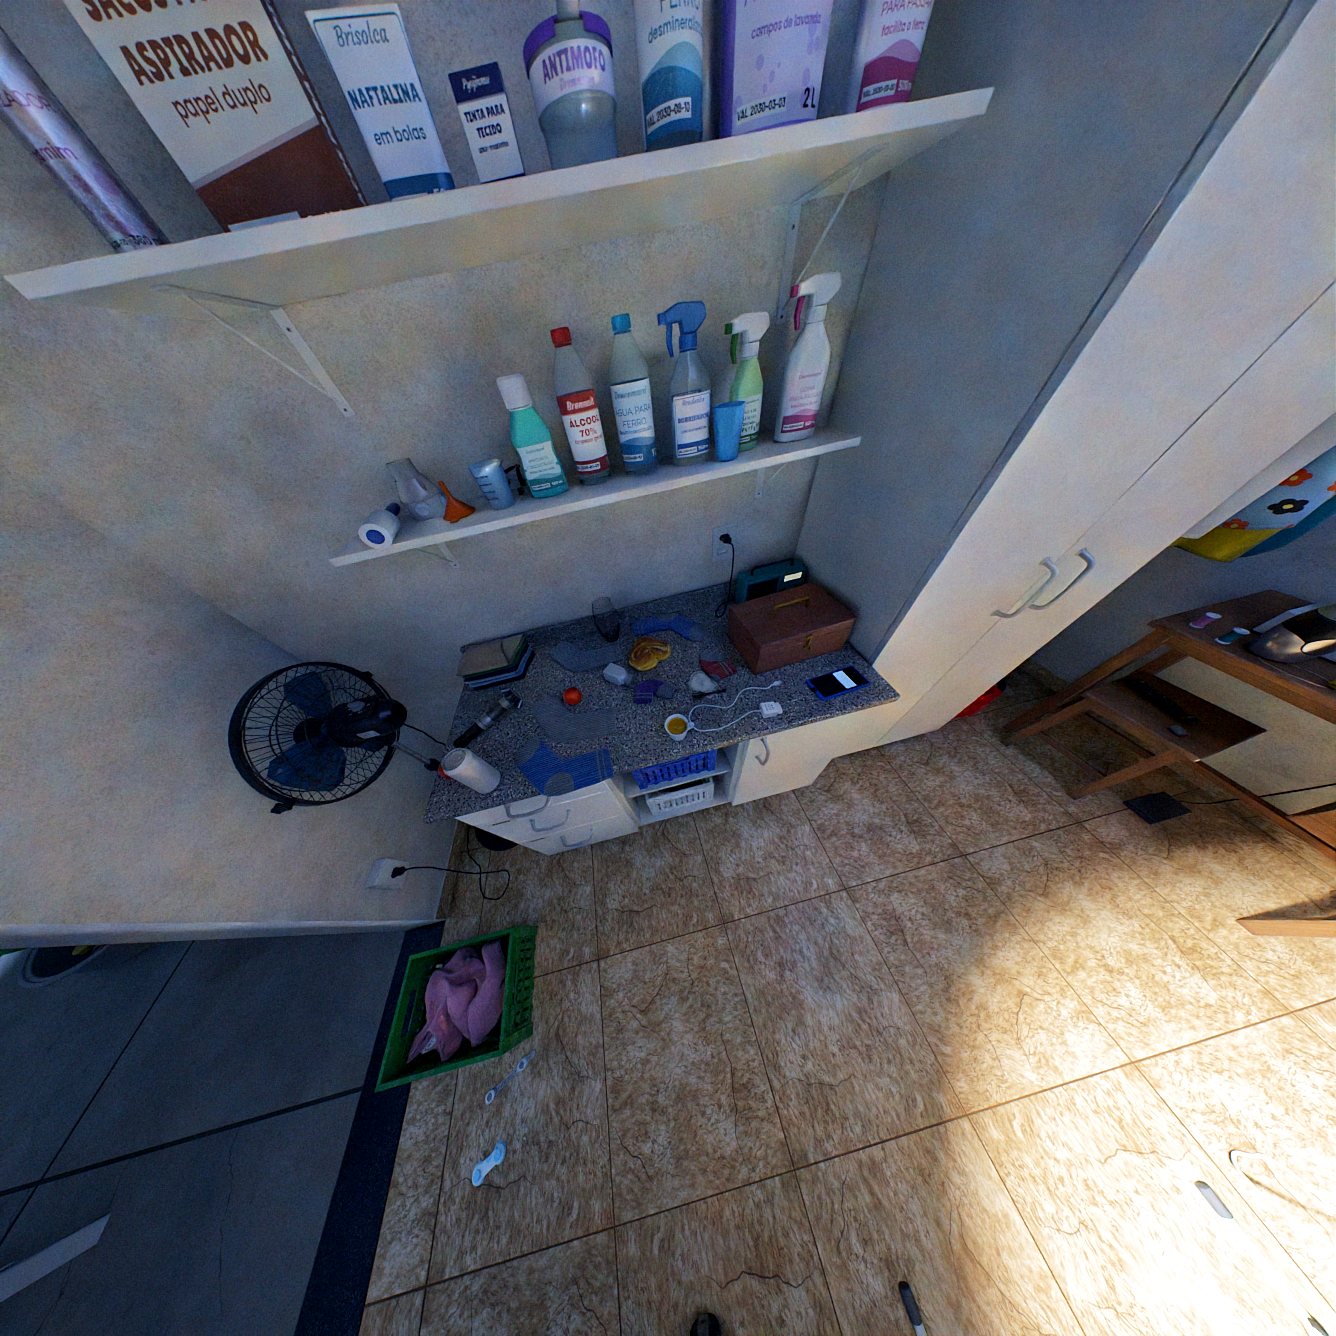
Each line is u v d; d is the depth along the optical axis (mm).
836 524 871
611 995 1094
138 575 716
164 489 648
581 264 547
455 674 1202
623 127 463
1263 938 970
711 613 1124
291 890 845
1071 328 391
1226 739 984
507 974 1015
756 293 618
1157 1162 759
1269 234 341
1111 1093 830
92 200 346
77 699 600
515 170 378
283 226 340
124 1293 841
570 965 1164
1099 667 1157
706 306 617
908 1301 684
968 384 506
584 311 588
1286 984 906
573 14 312
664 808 1362
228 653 839
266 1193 917
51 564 609
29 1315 839
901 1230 749
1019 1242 720
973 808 1318
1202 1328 638
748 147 363
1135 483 572
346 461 676
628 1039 1019
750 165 383
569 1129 916
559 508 639
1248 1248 674
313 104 357
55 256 446
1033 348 427
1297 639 799
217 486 662
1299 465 727
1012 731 1493
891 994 1002
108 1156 1010
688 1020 1028
